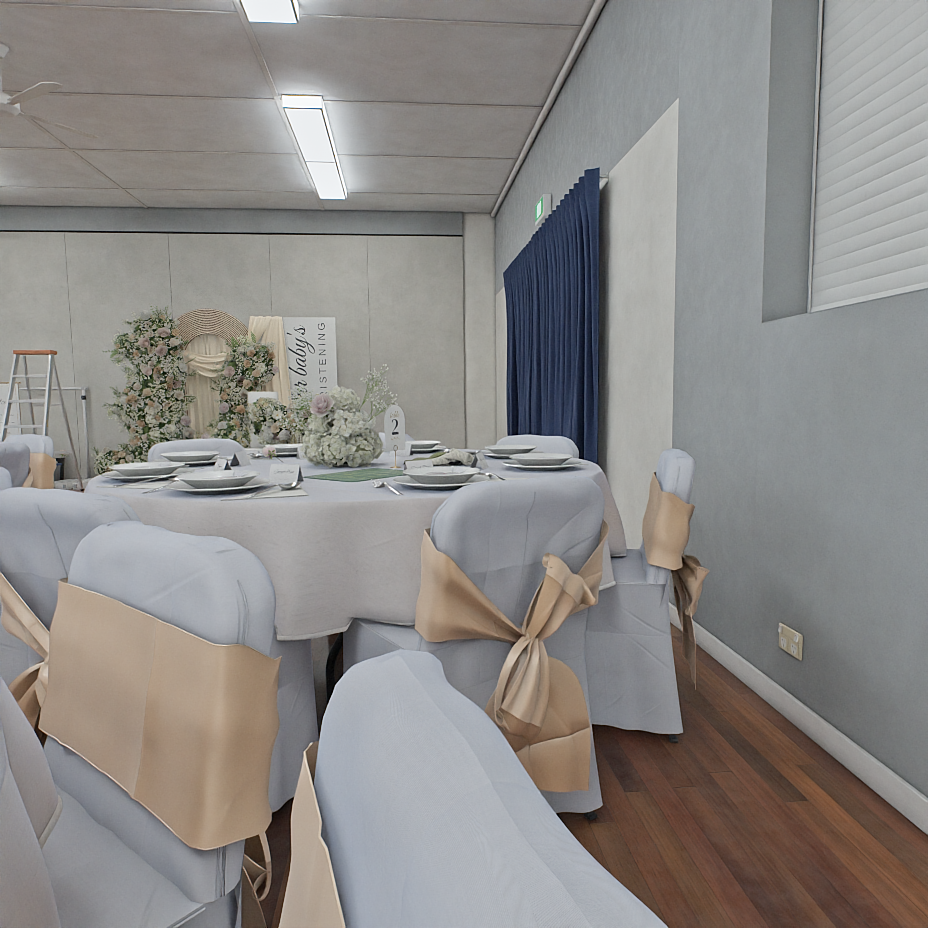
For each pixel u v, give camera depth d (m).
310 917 0.391
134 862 0.761
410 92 5.224
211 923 0.705
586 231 4.094
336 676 2.394
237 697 0.713
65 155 6.471
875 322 1.645
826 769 1.765
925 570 1.504
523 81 5.064
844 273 1.998
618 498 3.951
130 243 8.268
